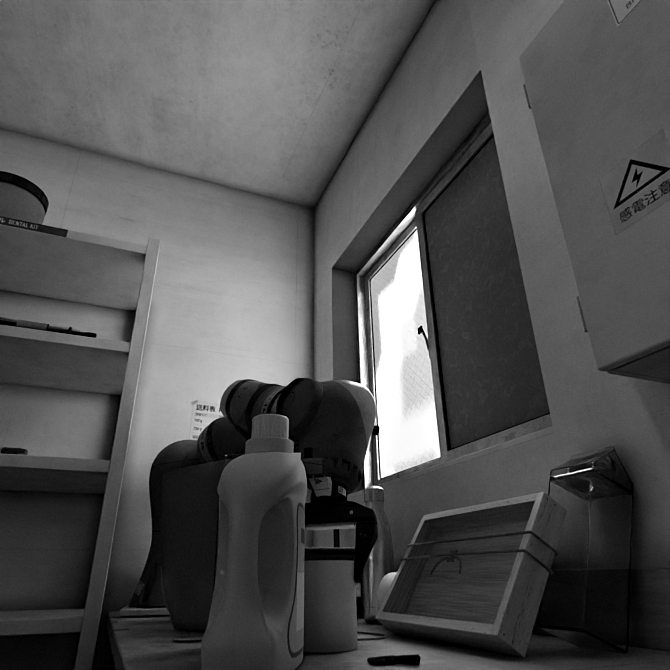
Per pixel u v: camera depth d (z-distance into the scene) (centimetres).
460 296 137.3
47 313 173.9
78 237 145.7
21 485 140.2
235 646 45.5
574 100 73.4
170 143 202.6
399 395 164.8
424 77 152.2
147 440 169.8
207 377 186.4
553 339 89.0
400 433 160.4
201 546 90.5
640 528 69.3
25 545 145.8
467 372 129.3
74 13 155.7
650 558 67.4
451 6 143.2
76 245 147.5
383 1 153.4
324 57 169.7
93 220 194.2
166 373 181.3
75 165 200.6
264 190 227.8
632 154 62.7
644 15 64.3
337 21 158.7
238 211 222.0
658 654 58.5
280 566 53.1
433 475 116.3
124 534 156.3
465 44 132.8
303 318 212.6
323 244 217.8
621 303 61.0
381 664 54.0
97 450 162.8
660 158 59.1
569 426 82.9
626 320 60.0
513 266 119.2
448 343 139.1
